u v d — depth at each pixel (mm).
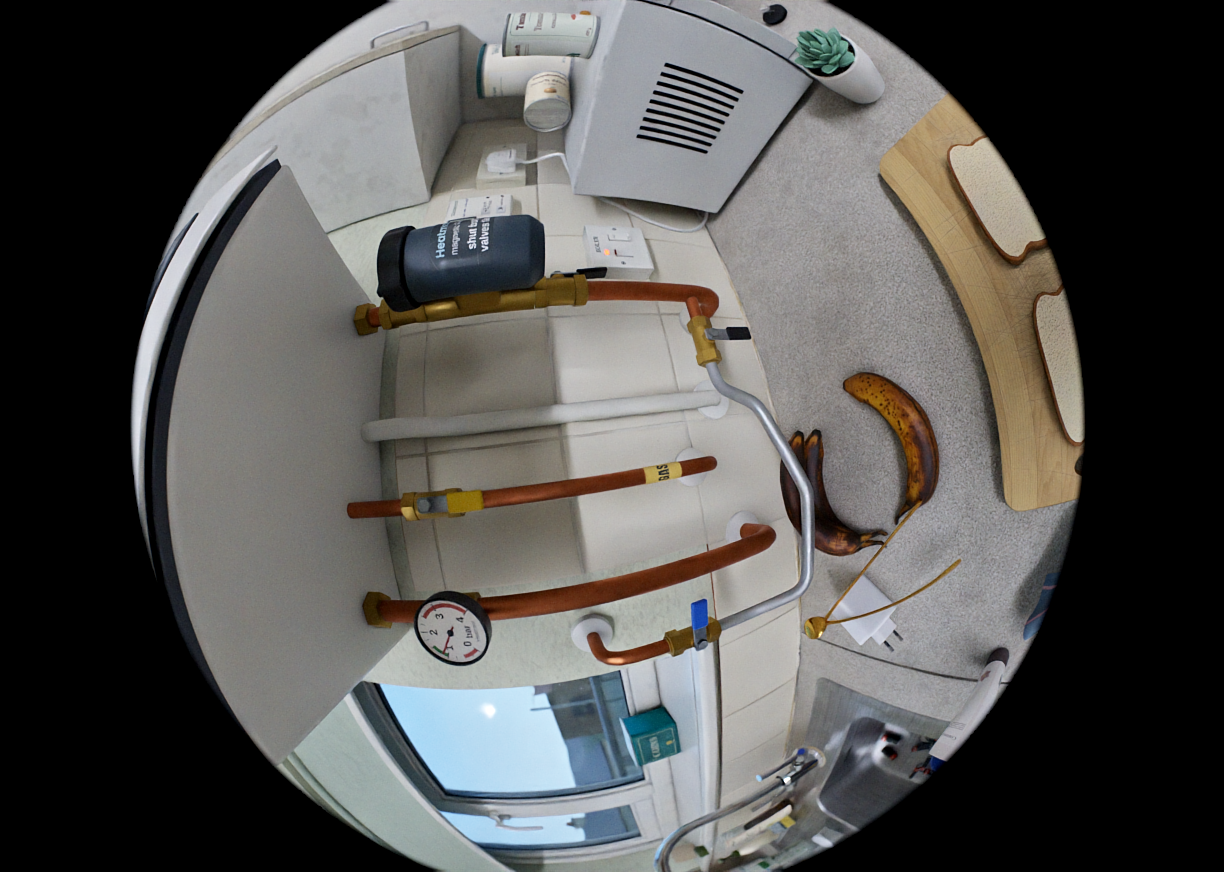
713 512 343
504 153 348
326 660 96
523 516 297
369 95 118
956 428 138
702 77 159
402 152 244
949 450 147
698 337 305
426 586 255
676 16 77
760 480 367
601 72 158
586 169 303
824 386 302
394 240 160
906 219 135
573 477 317
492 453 304
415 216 354
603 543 308
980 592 82
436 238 171
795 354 341
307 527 132
